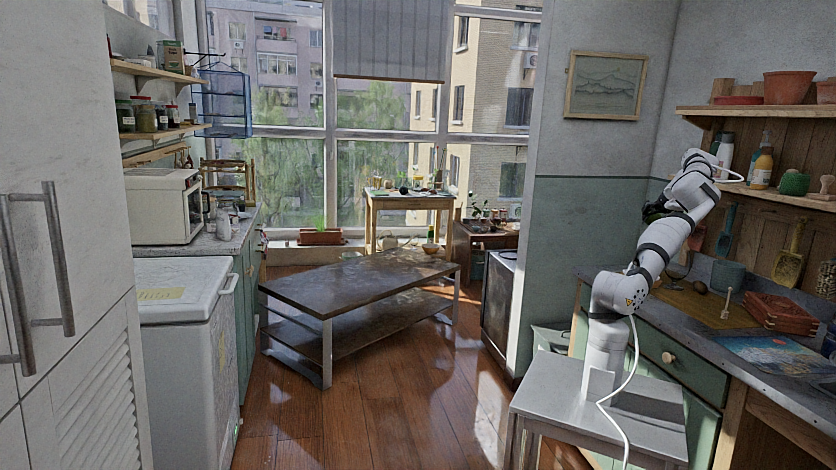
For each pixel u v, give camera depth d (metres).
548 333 2.436
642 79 2.325
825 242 1.635
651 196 2.480
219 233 2.162
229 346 1.924
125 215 0.915
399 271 3.136
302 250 4.482
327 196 4.689
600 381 1.199
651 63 2.336
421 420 2.353
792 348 1.429
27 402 0.603
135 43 2.634
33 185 0.618
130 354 0.937
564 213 2.438
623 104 2.347
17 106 0.589
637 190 2.499
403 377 2.719
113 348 0.866
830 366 1.336
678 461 1.037
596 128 2.359
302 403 2.444
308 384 2.611
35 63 0.629
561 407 1.190
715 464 1.418
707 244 2.101
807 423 1.166
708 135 2.036
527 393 1.242
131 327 0.940
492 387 2.663
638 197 2.511
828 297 1.555
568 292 2.564
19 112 0.592
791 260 1.708
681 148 2.281
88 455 0.782
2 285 0.555
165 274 1.768
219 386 1.713
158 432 1.576
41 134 0.638
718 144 1.950
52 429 0.659
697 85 2.188
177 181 1.985
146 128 2.332
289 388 2.567
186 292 1.613
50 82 0.663
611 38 2.259
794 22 1.766
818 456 1.144
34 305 0.617
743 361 1.339
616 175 2.449
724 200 1.997
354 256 4.516
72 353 0.712
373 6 4.287
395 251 3.571
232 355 1.992
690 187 1.310
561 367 1.378
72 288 0.712
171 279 1.722
